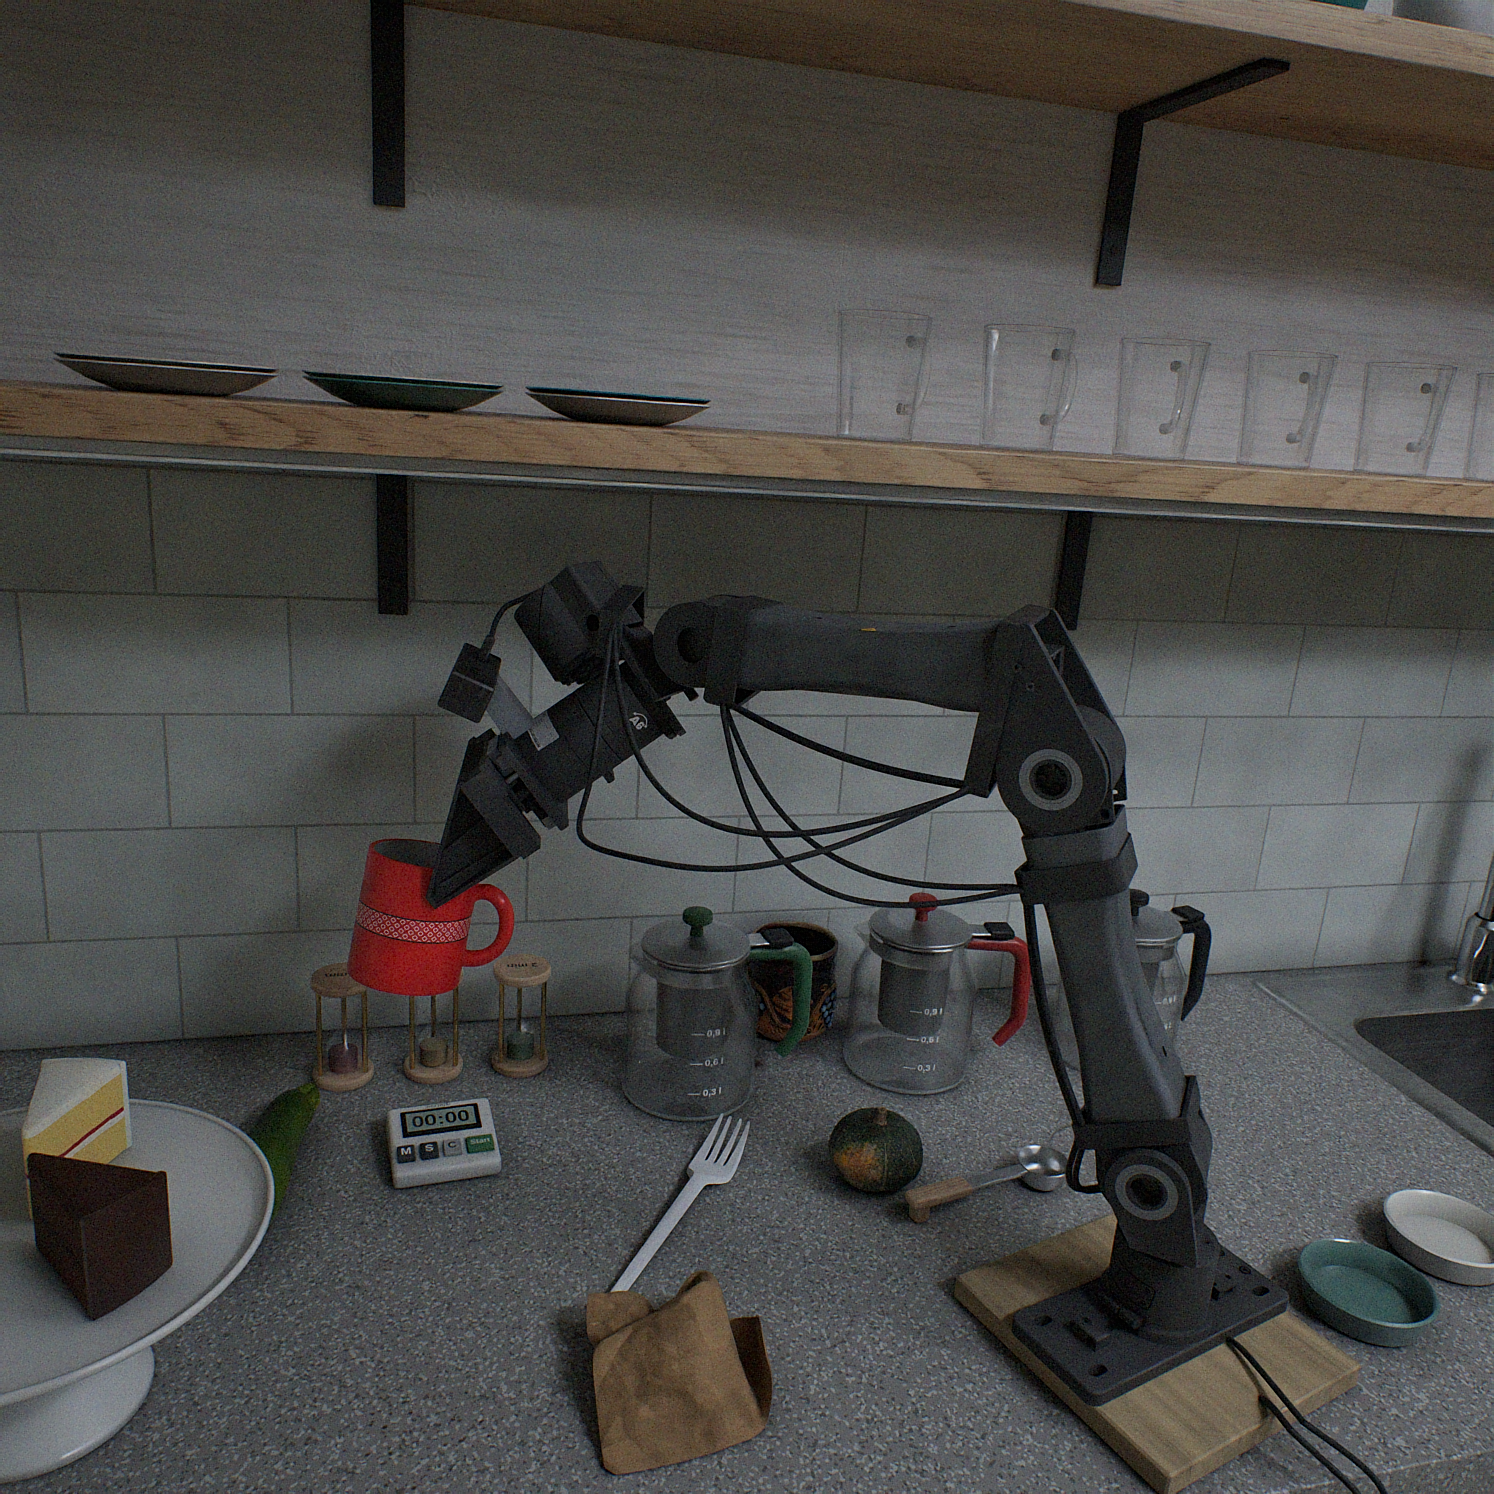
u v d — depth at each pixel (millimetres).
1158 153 1099
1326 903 1383
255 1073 1041
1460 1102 1356
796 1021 1084
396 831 1081
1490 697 1361
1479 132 1053
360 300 964
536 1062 1073
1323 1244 885
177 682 999
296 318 956
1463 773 1382
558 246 990
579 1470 679
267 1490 653
